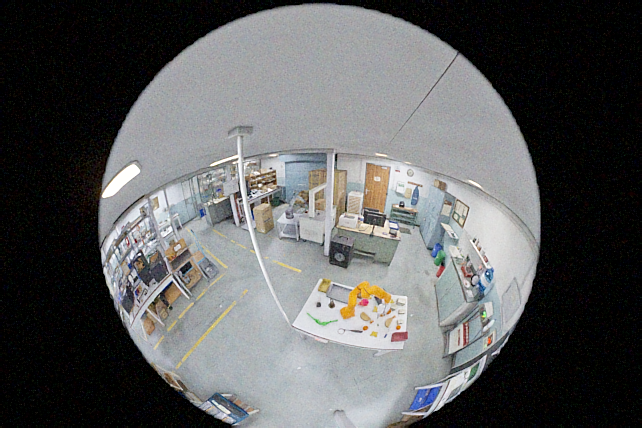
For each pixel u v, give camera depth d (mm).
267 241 3624
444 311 1189
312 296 1421
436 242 2943
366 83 107
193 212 4825
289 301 2061
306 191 5387
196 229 3988
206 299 1667
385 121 284
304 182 5548
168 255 1385
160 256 1062
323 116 323
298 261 2995
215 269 2304
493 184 223
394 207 4591
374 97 151
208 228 4110
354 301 1074
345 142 1038
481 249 986
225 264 2660
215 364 551
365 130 467
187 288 1512
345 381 739
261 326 1536
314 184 4062
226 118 196
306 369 956
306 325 1080
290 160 5043
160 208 2693
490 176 178
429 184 3601
